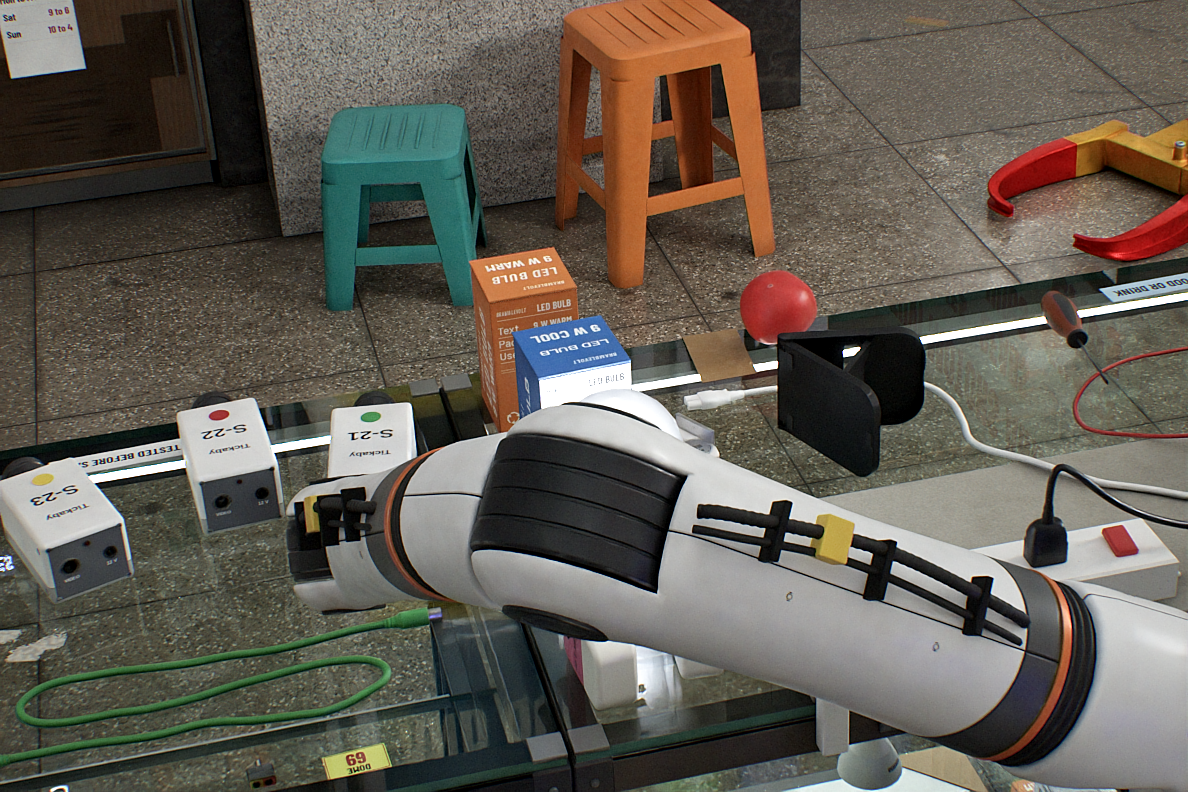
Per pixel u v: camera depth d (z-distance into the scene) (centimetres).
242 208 429.5
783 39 453.4
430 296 391.0
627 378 149.3
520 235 412.0
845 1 519.2
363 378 365.1
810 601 89.5
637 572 87.3
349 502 103.7
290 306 390.3
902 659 91.2
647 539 87.7
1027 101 458.1
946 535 145.8
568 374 147.7
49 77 418.5
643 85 374.6
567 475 87.4
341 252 382.5
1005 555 138.3
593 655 130.9
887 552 89.5
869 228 407.0
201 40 422.1
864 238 403.3
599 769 131.1
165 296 396.4
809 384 157.1
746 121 385.9
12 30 412.1
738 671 92.0
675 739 131.8
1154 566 136.7
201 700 136.6
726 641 89.5
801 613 89.5
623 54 372.2
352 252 382.5
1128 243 388.7
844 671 91.2
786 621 89.4
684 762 132.7
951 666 91.8
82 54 417.7
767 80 457.2
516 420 163.3
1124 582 136.8
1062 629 94.0
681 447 90.1
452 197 377.5
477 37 405.8
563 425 88.5
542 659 138.7
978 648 92.0
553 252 164.3
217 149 434.2
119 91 423.3
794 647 90.1
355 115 392.3
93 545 146.5
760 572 88.6
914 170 429.5
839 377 153.7
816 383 156.3
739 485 90.0
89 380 369.3
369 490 104.8
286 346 376.7
